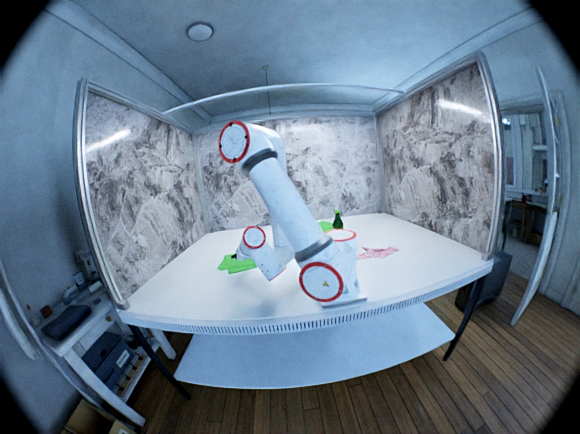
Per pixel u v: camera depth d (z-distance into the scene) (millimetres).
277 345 1026
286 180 449
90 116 414
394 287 591
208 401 758
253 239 582
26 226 362
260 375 805
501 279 968
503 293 1028
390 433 463
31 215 402
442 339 764
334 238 547
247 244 570
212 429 571
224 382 748
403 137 1206
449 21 733
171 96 2125
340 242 523
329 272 404
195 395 786
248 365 875
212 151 1562
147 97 1567
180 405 687
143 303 603
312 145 1589
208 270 912
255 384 746
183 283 782
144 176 853
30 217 394
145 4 520
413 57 1662
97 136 480
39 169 439
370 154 1621
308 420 649
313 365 848
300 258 436
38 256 437
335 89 3104
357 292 575
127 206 714
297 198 446
